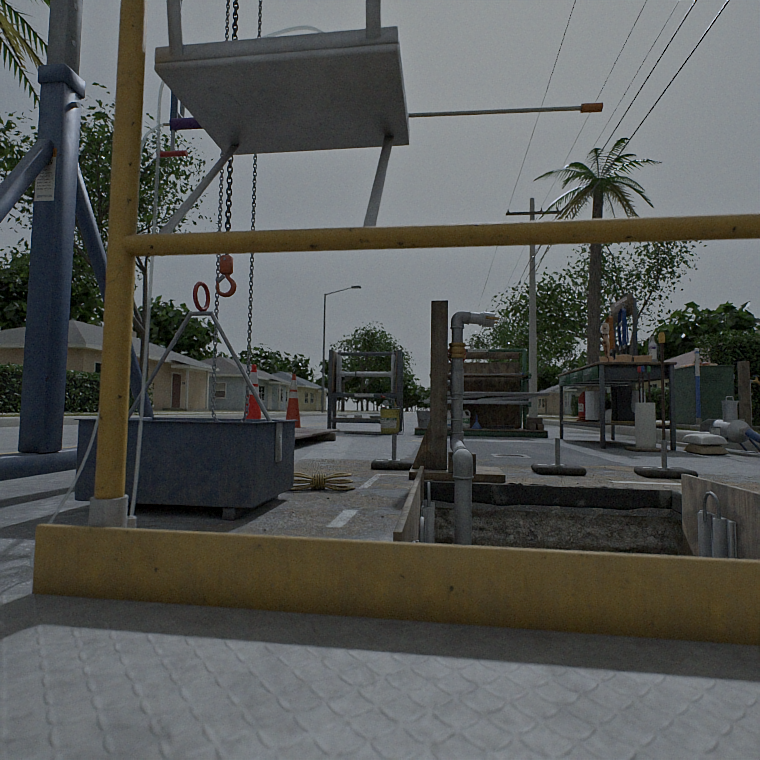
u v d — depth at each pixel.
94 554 0.709
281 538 0.676
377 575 0.654
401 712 0.449
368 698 0.470
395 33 0.775
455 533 1.715
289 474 1.804
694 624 0.600
